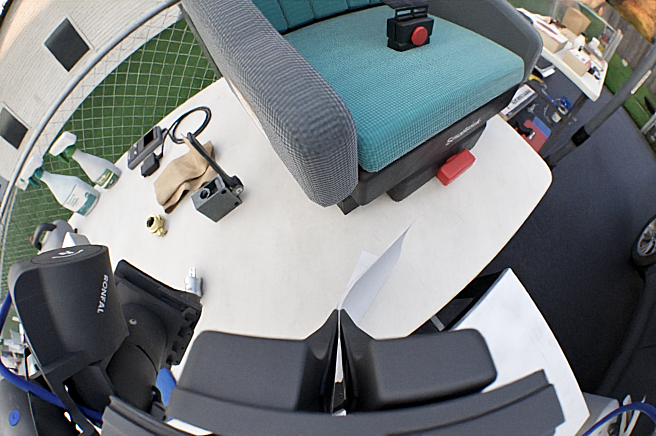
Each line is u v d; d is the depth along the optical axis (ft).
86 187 1.342
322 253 1.078
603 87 4.430
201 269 1.124
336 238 1.095
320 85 0.421
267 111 0.441
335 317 0.375
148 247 1.223
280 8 0.846
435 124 0.626
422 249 1.022
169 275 1.134
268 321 0.991
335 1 0.903
